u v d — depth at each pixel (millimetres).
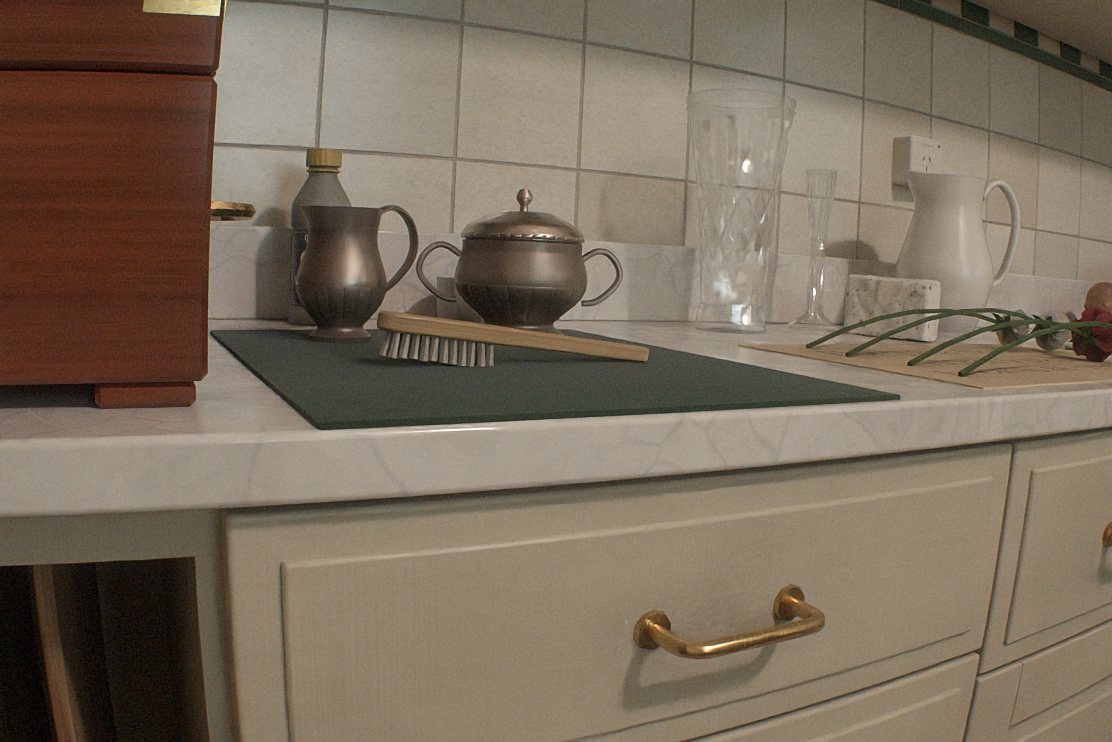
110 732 717
